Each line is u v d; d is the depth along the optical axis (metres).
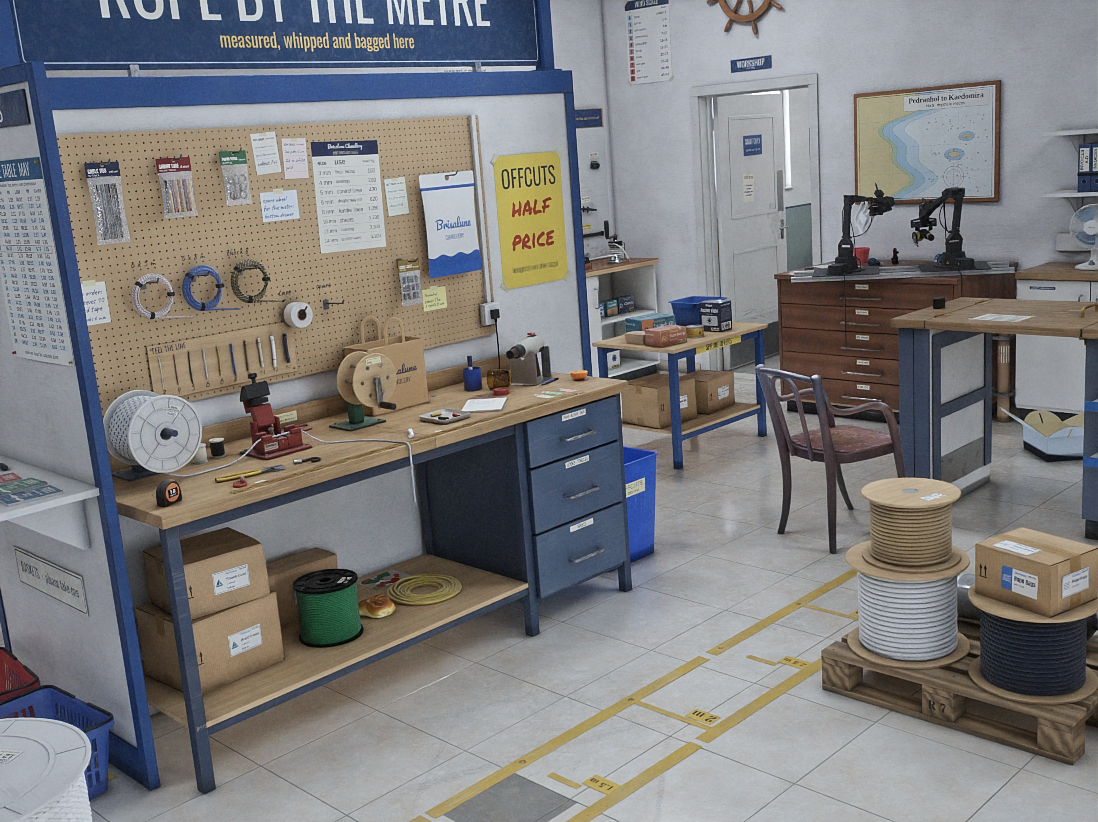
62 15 3.672
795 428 7.271
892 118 7.575
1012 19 6.954
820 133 7.981
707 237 8.849
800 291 7.431
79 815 1.678
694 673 4.089
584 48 8.984
